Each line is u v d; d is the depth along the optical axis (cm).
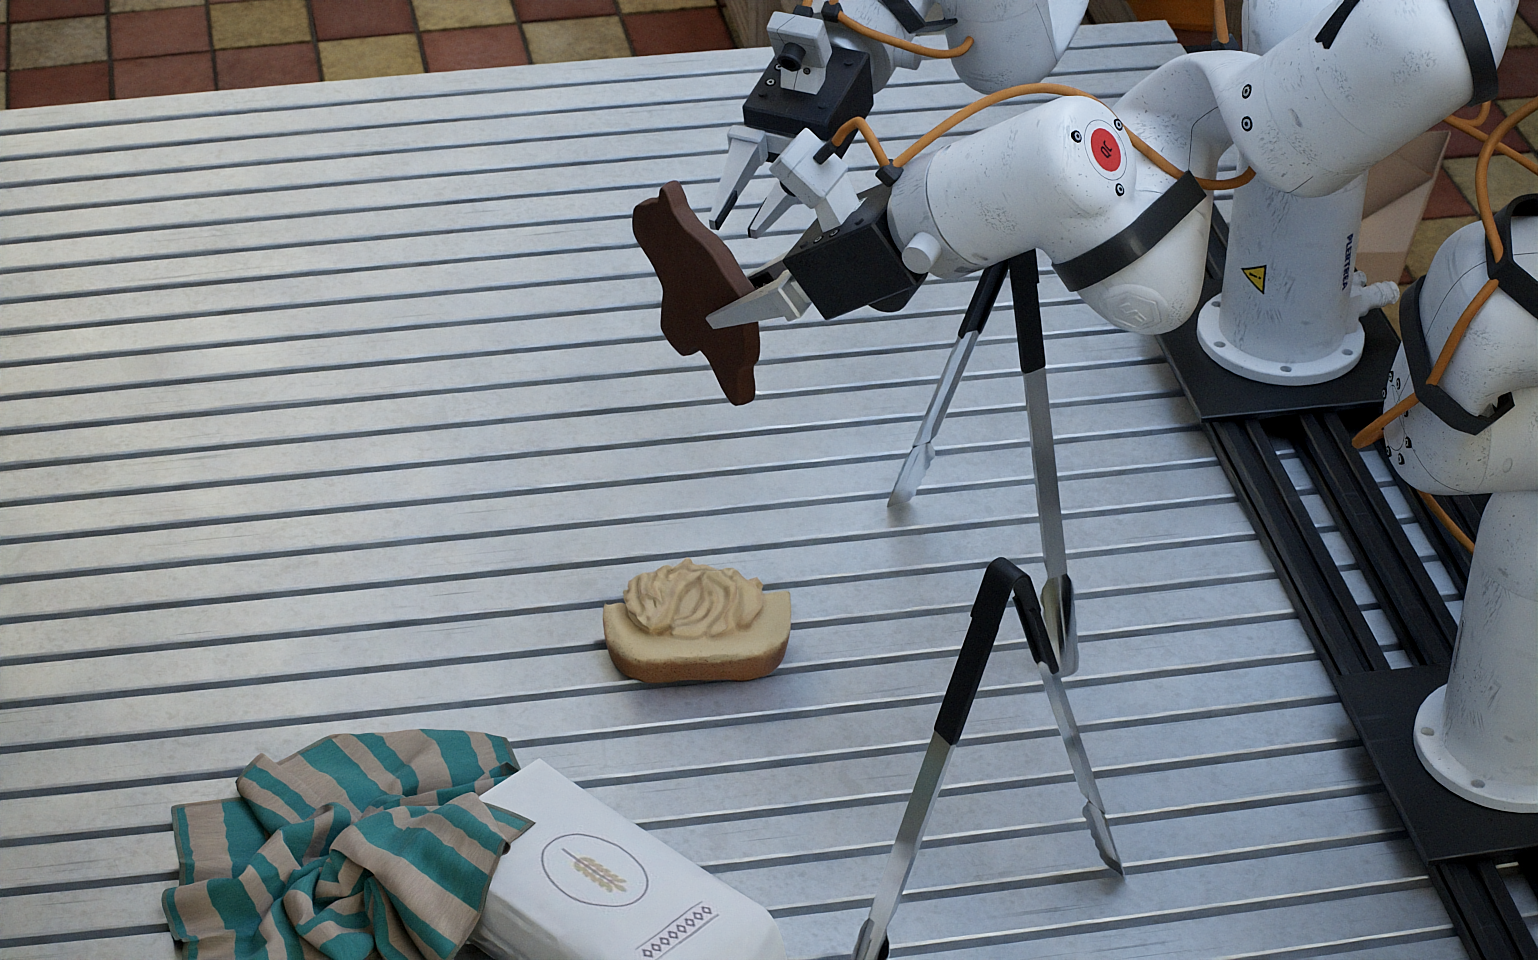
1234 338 228.9
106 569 213.4
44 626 207.8
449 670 204.9
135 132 261.5
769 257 246.7
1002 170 174.8
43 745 198.6
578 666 205.5
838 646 207.7
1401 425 176.0
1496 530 182.7
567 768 197.3
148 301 240.3
